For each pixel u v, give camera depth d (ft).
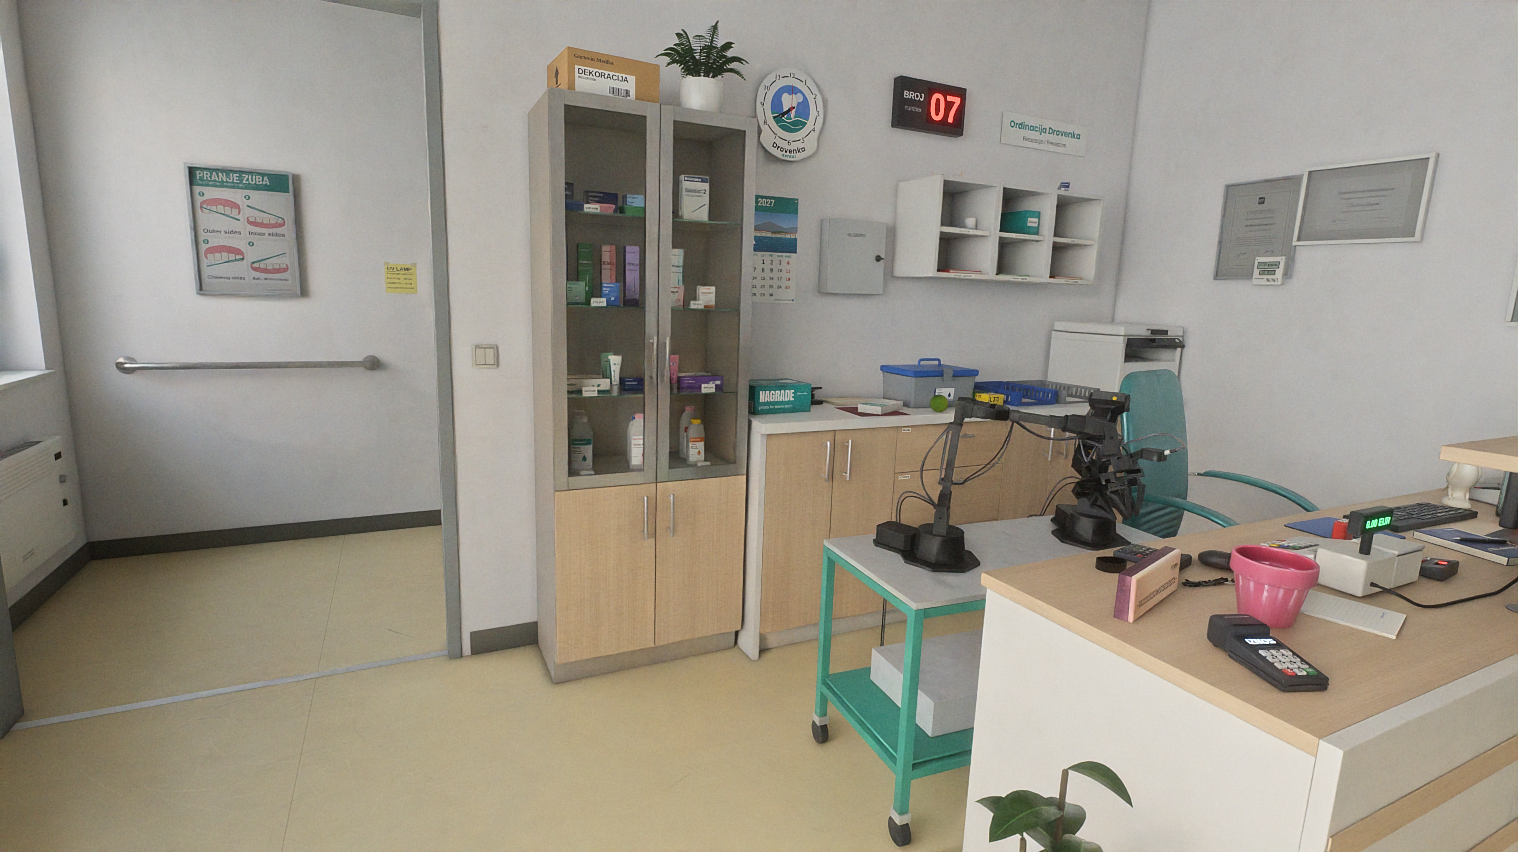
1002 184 9.945
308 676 8.115
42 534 9.058
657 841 5.871
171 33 10.576
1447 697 3.767
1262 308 10.518
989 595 5.236
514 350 8.360
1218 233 11.031
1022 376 11.989
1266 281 10.367
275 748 6.865
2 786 6.238
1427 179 8.698
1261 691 3.763
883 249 10.074
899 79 9.845
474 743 7.043
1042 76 11.113
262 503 12.074
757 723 7.531
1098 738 4.452
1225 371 11.031
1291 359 10.207
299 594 10.225
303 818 5.988
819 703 7.136
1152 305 12.048
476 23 7.635
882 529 6.758
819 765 6.891
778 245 9.610
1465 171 8.465
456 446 8.256
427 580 10.857
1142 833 4.209
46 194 10.275
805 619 9.055
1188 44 11.311
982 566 6.359
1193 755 3.910
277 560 11.426
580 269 8.102
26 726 7.056
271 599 10.036
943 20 10.163
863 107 9.835
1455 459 4.564
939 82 10.306
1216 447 11.205
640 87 7.553
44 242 10.249
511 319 8.288
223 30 10.829
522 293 8.293
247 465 11.890
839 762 6.946
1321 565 5.219
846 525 9.091
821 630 7.039
